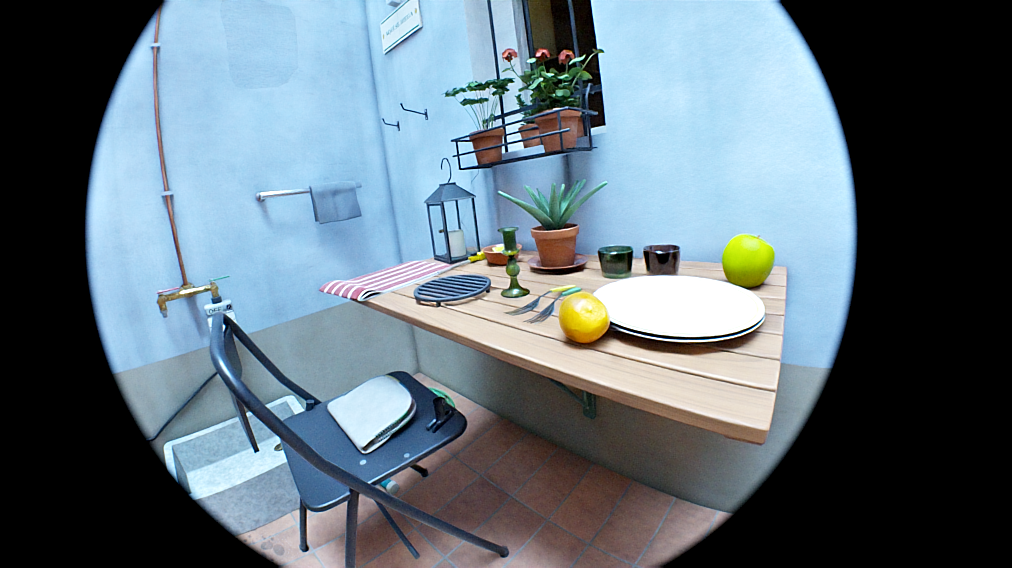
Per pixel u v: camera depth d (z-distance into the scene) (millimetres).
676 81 711
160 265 1047
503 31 1200
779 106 577
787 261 615
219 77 1156
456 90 1031
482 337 524
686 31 671
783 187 601
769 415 261
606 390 365
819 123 526
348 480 537
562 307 462
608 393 364
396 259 1719
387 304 741
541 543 809
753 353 365
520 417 1297
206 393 1137
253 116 1251
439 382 1692
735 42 607
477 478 1074
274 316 1323
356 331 1573
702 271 681
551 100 850
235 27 1176
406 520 930
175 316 1078
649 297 560
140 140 987
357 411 770
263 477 911
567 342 480
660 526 781
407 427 741
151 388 1001
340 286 867
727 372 341
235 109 1204
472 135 989
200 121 1123
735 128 646
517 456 1152
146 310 1011
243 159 1234
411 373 1790
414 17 1297
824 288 565
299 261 1393
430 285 786
